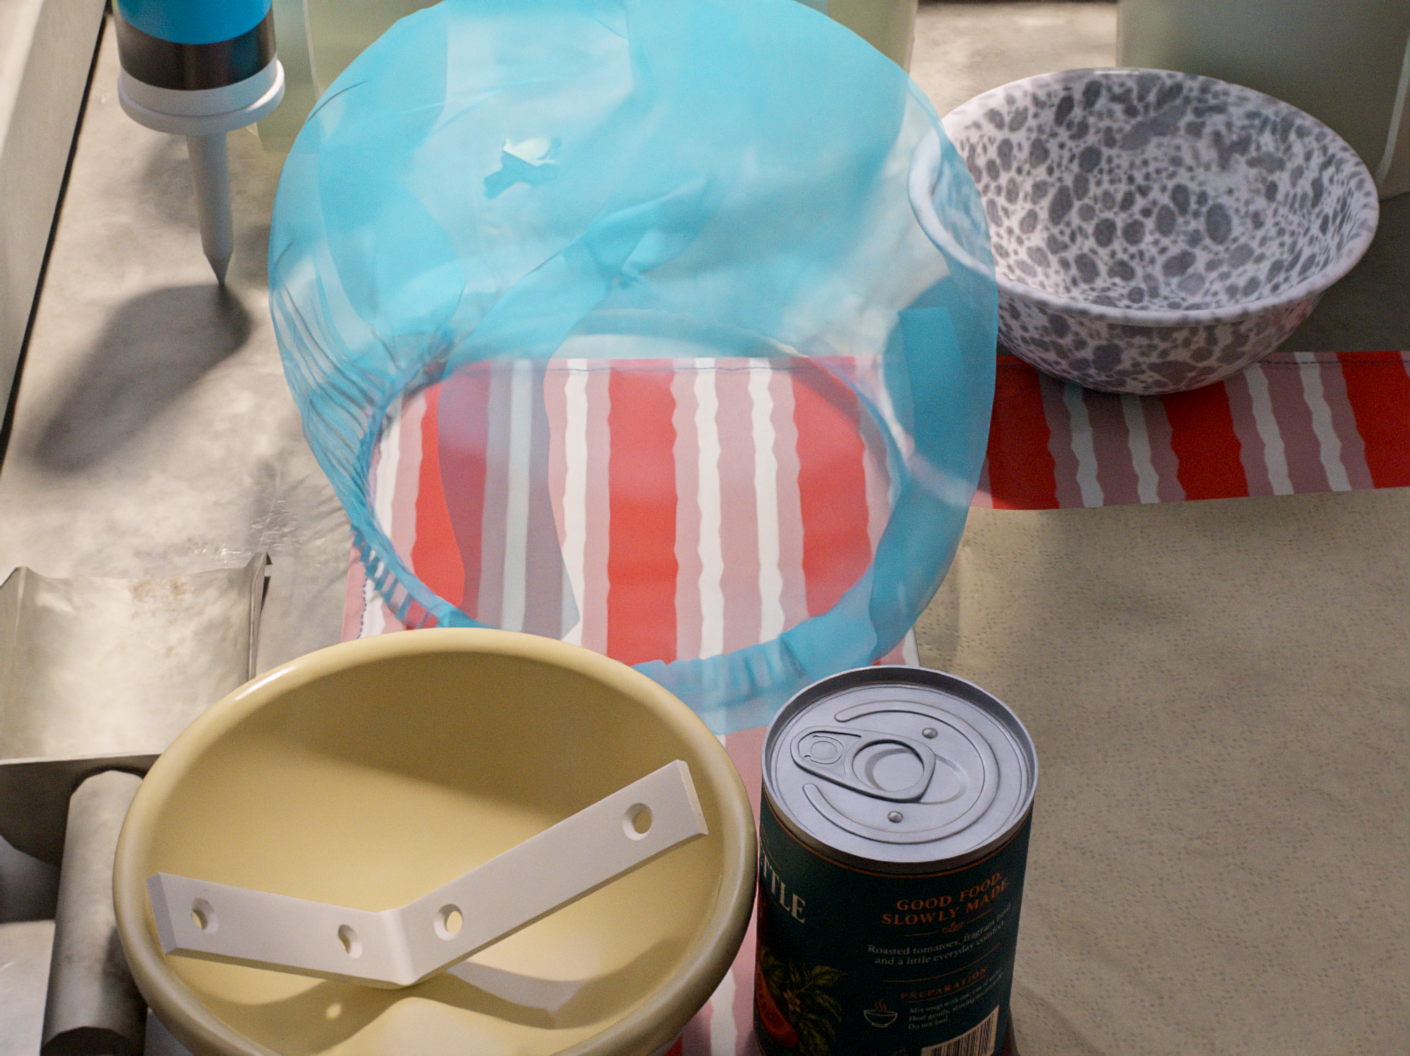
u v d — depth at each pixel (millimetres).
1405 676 917
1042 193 1066
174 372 1031
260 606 911
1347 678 916
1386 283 1066
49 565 958
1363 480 986
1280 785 883
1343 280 1067
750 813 777
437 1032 802
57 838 851
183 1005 729
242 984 795
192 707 906
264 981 802
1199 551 959
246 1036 778
